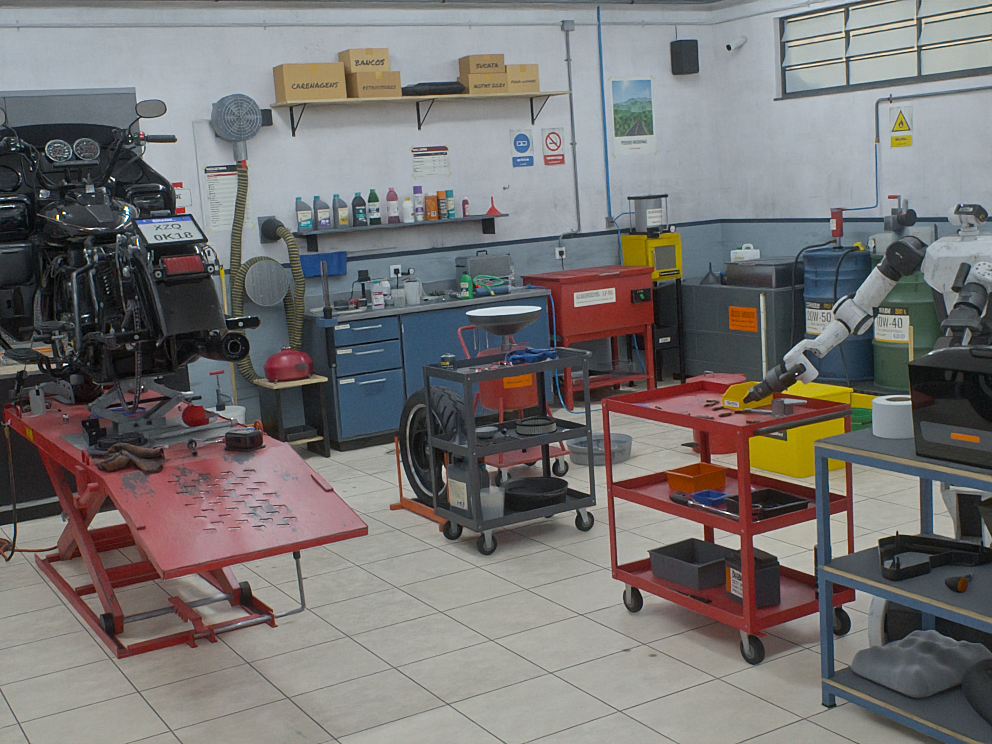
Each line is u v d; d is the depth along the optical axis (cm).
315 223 851.2
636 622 483.3
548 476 640.0
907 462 355.0
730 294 938.3
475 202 922.8
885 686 386.4
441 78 898.8
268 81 834.5
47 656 491.8
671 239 963.0
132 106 752.5
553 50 943.7
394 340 834.5
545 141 947.7
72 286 489.2
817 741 375.3
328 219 852.3
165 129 803.3
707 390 507.4
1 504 695.0
